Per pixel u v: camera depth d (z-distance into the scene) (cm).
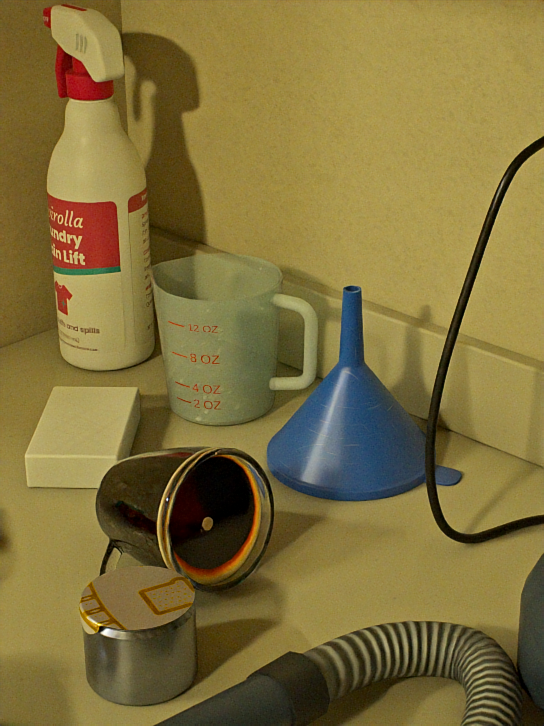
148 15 118.5
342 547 93.6
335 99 107.2
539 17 93.0
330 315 112.2
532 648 76.4
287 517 97.0
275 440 103.6
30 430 108.4
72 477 100.3
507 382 102.0
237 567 89.8
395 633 79.9
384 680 80.2
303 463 99.9
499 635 85.0
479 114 98.6
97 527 96.2
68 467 100.0
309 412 101.0
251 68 112.3
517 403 102.0
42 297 123.4
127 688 79.2
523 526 94.6
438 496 99.1
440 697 80.1
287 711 74.3
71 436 102.0
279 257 116.6
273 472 101.7
